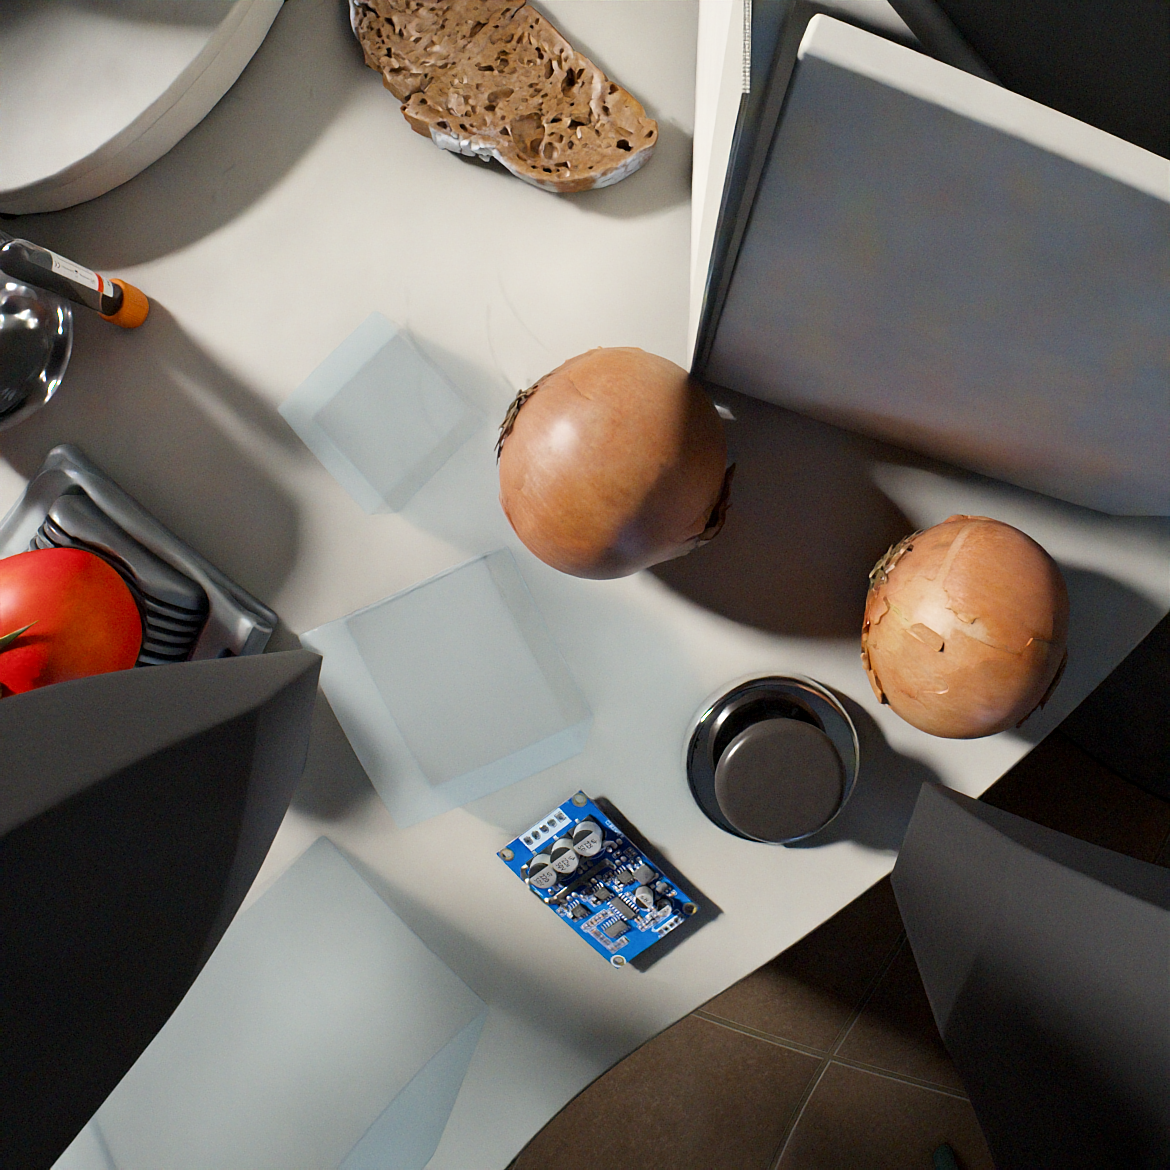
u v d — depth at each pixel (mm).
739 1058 712
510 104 297
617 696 255
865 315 152
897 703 231
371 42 291
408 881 213
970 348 152
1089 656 298
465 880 219
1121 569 313
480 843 225
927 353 164
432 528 258
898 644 230
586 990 214
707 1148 667
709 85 175
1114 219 88
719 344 223
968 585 230
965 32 305
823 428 303
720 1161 665
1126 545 316
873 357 182
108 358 239
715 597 274
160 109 241
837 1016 757
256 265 267
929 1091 739
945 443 265
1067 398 165
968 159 86
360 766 223
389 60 291
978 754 277
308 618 235
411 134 298
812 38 76
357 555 248
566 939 220
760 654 272
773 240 129
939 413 220
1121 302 109
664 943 228
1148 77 242
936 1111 731
